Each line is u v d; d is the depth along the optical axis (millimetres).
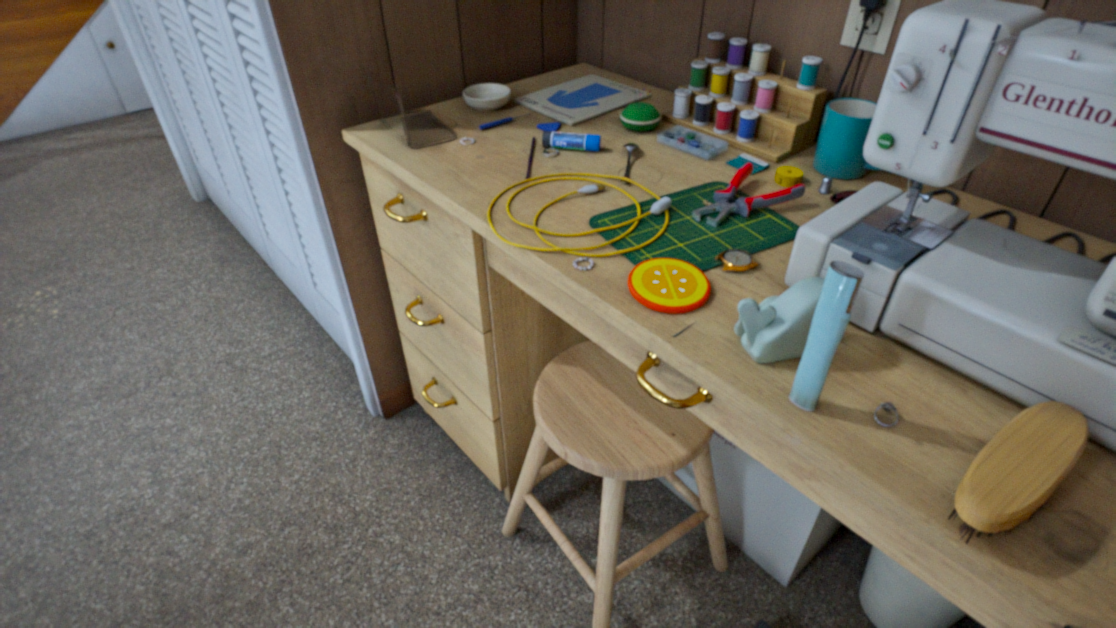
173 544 1269
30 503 1347
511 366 1113
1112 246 777
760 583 1199
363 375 1450
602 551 970
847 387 587
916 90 545
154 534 1287
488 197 885
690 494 1167
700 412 695
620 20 1255
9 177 2585
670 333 650
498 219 836
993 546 458
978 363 568
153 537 1282
